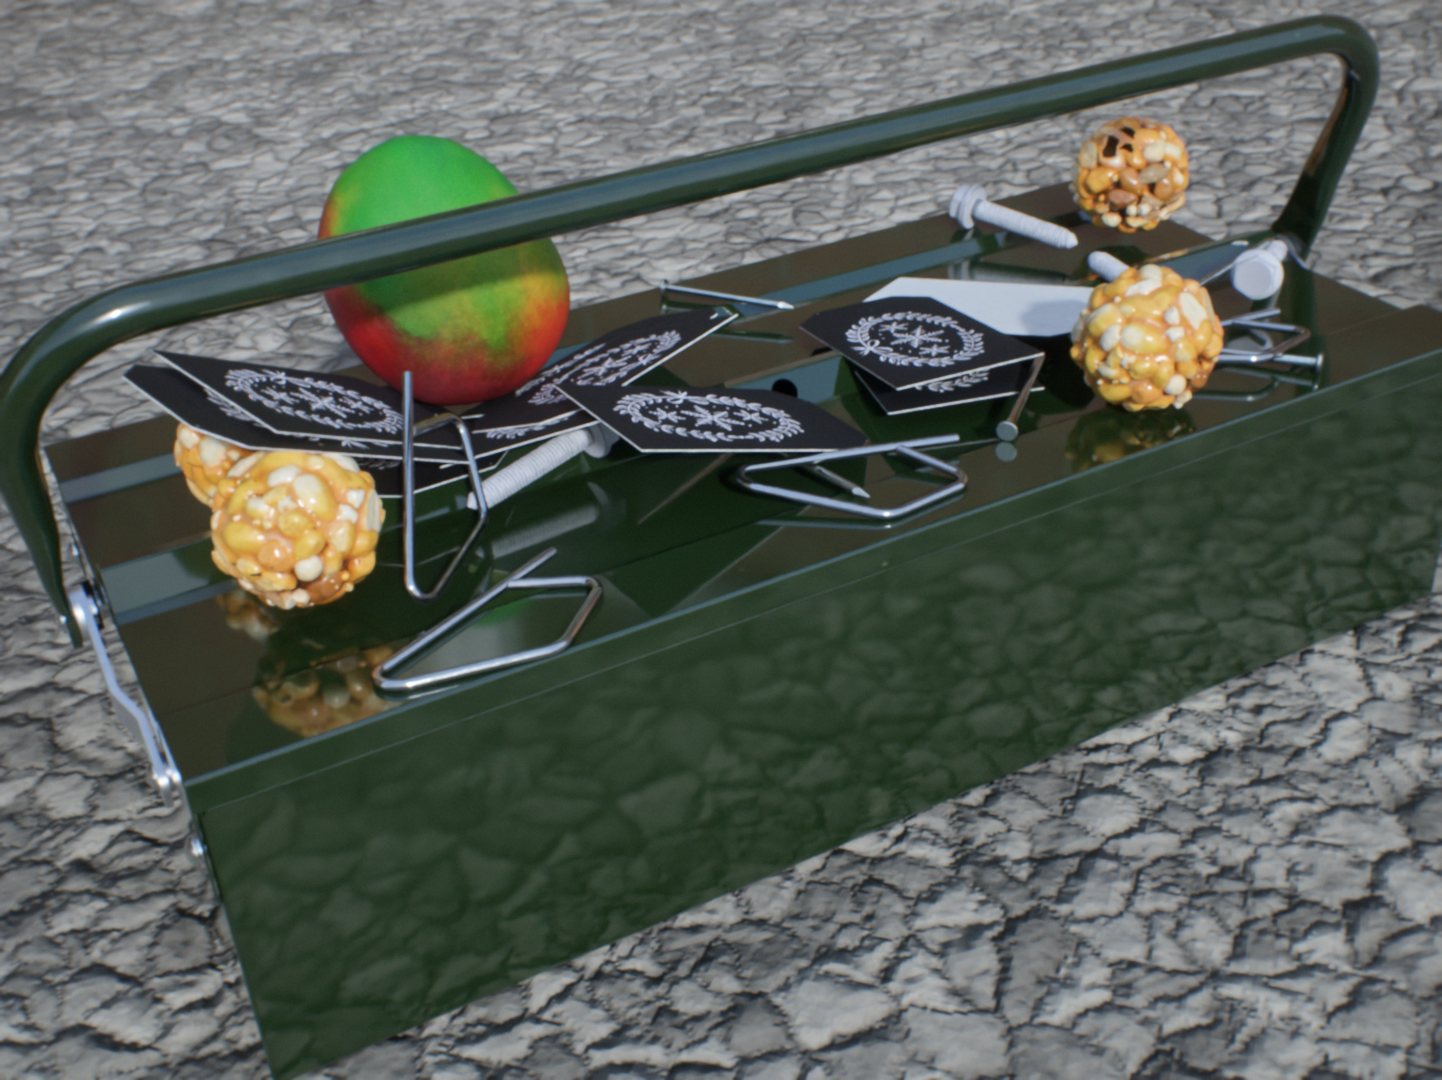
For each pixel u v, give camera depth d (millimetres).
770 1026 440
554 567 453
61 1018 458
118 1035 451
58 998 465
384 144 489
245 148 1166
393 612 438
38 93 1333
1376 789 508
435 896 427
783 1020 442
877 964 457
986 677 494
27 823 532
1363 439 533
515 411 507
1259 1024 431
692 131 1138
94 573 471
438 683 402
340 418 449
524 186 1057
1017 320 547
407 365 504
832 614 452
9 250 1010
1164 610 522
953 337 539
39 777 553
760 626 441
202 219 1039
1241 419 498
